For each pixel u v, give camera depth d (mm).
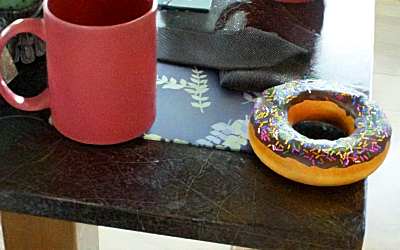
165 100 705
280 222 594
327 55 776
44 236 1055
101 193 612
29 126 673
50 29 616
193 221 598
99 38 602
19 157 641
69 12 666
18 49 742
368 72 756
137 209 601
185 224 600
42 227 1047
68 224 1037
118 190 615
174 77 734
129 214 604
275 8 844
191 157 649
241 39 772
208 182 626
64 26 603
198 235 604
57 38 613
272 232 591
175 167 639
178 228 603
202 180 628
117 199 607
